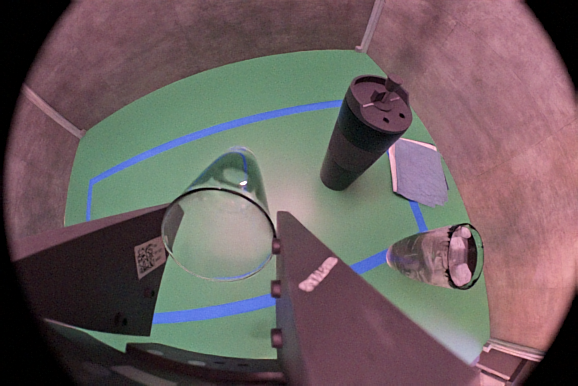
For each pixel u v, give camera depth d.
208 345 0.207
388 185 0.315
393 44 0.352
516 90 0.126
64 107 0.207
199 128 0.334
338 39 0.424
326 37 0.411
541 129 0.103
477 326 0.217
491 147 0.215
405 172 0.310
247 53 0.401
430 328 0.227
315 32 0.389
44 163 0.172
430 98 0.326
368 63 0.449
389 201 0.305
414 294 0.251
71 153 0.281
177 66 0.348
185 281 0.240
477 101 0.213
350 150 0.179
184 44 0.301
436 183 0.311
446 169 0.340
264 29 0.346
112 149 0.310
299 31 0.376
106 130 0.330
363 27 0.388
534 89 0.092
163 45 0.274
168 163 0.305
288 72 0.403
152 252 0.061
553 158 0.092
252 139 0.330
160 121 0.339
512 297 0.170
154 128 0.332
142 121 0.339
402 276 0.262
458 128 0.282
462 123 0.267
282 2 0.283
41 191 0.160
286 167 0.314
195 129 0.333
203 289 0.239
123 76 0.280
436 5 0.177
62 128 0.234
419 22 0.243
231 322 0.226
